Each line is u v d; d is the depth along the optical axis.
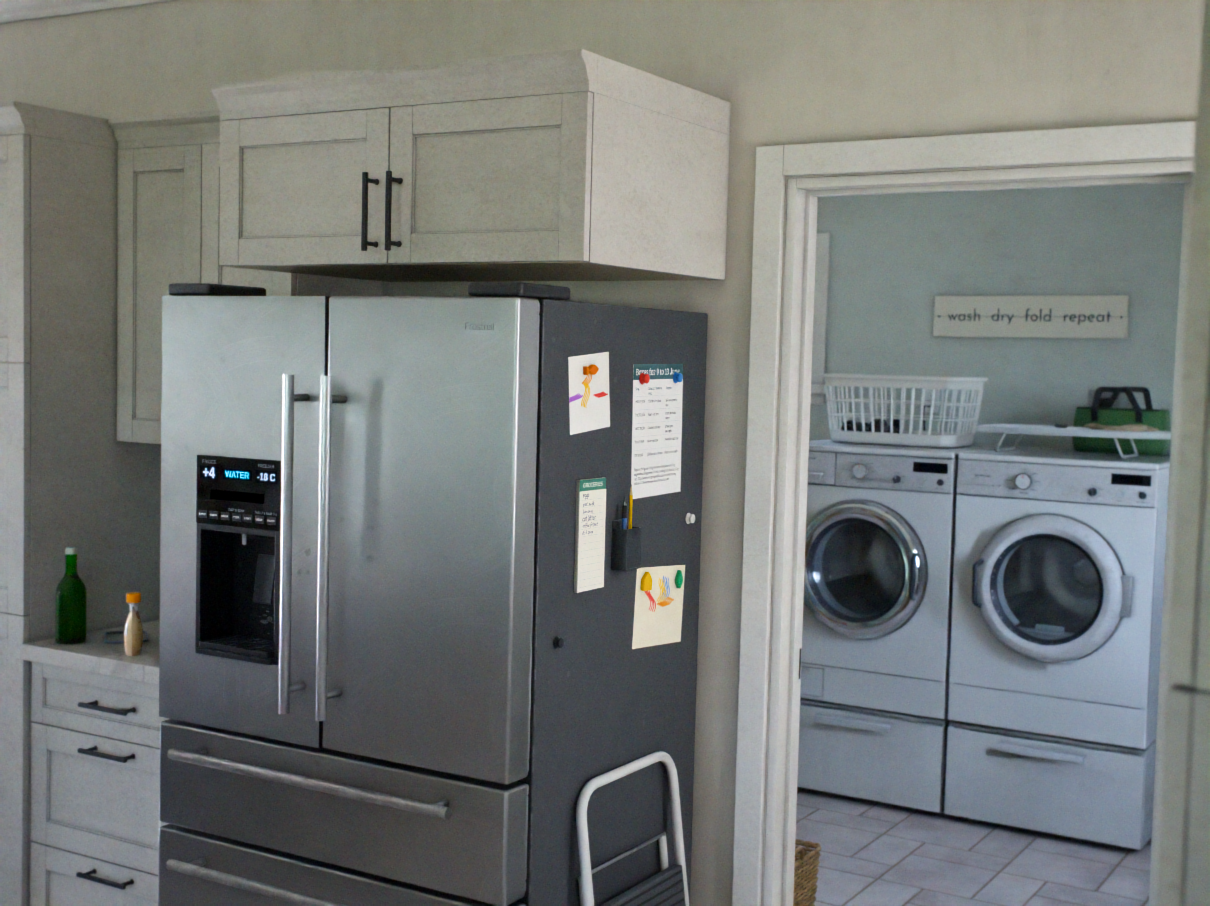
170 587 3.240
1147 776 5.247
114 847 3.636
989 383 6.253
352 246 3.181
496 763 2.816
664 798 3.341
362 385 2.944
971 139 3.083
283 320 3.042
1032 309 6.134
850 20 3.224
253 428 3.097
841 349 6.581
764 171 3.322
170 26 4.258
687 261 3.242
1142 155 2.914
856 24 3.217
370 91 3.129
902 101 3.172
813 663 5.803
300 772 3.070
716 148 3.327
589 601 3.021
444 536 2.857
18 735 3.770
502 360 2.771
